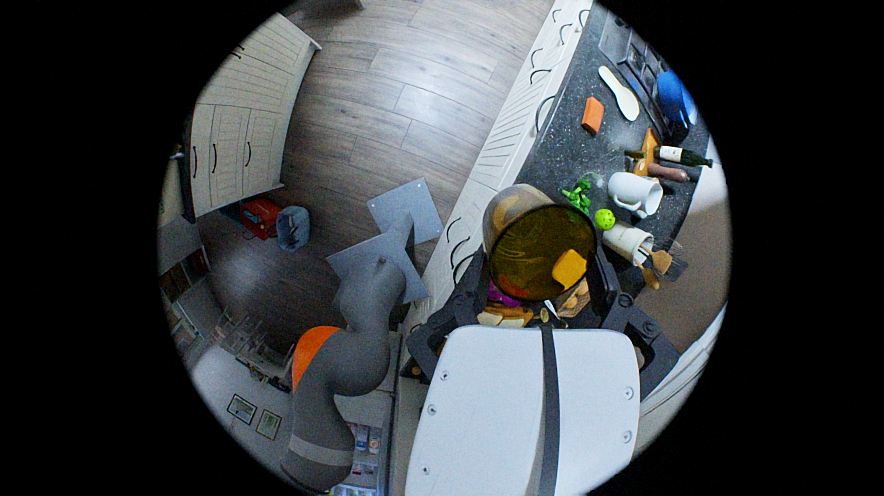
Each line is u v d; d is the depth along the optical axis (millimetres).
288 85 649
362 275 533
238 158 582
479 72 891
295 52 499
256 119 575
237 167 602
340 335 338
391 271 596
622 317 59
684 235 274
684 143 237
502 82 925
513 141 586
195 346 1083
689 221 257
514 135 595
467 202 925
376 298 485
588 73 263
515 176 496
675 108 172
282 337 2261
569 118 337
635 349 343
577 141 366
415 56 813
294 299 1781
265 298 1783
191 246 1034
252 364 1562
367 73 843
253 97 458
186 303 1032
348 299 459
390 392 1206
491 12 607
